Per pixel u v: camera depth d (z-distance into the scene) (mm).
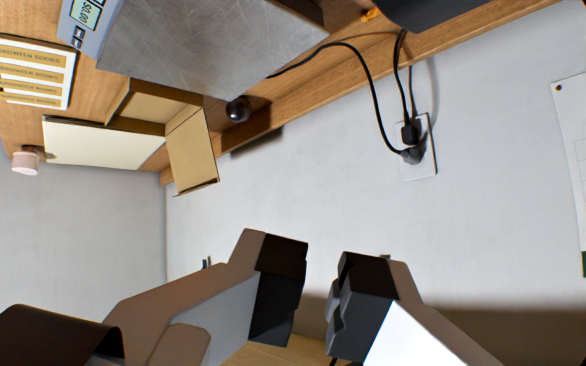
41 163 1213
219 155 1079
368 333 59
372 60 608
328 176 730
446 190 516
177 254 1402
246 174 996
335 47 615
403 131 557
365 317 57
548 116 396
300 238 787
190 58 514
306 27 456
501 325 424
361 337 59
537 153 408
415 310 53
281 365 545
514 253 423
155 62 513
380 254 608
